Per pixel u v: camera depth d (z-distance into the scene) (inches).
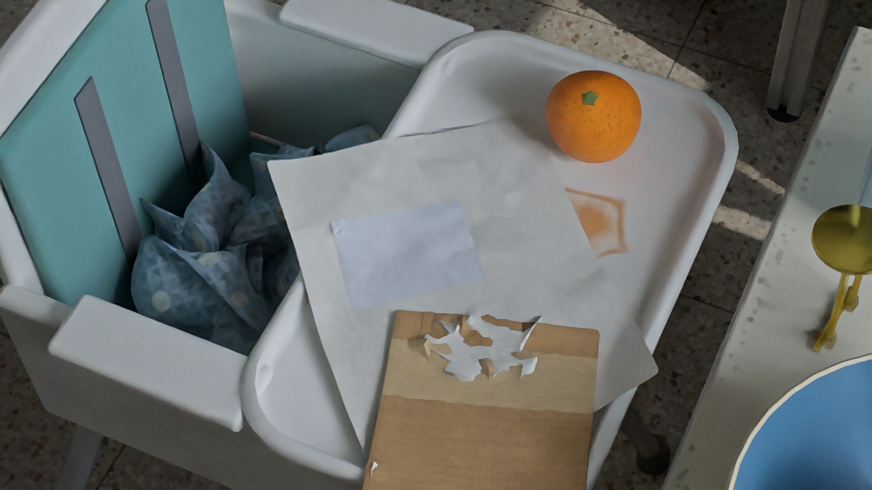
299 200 47.06
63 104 44.56
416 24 51.64
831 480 40.37
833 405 40.16
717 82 87.85
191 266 48.92
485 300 45.86
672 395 76.59
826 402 40.05
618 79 47.38
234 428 43.58
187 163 53.14
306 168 47.87
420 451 42.59
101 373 44.60
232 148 56.41
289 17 52.07
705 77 88.09
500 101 50.19
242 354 49.12
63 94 44.38
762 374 43.67
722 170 47.68
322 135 56.89
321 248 46.38
